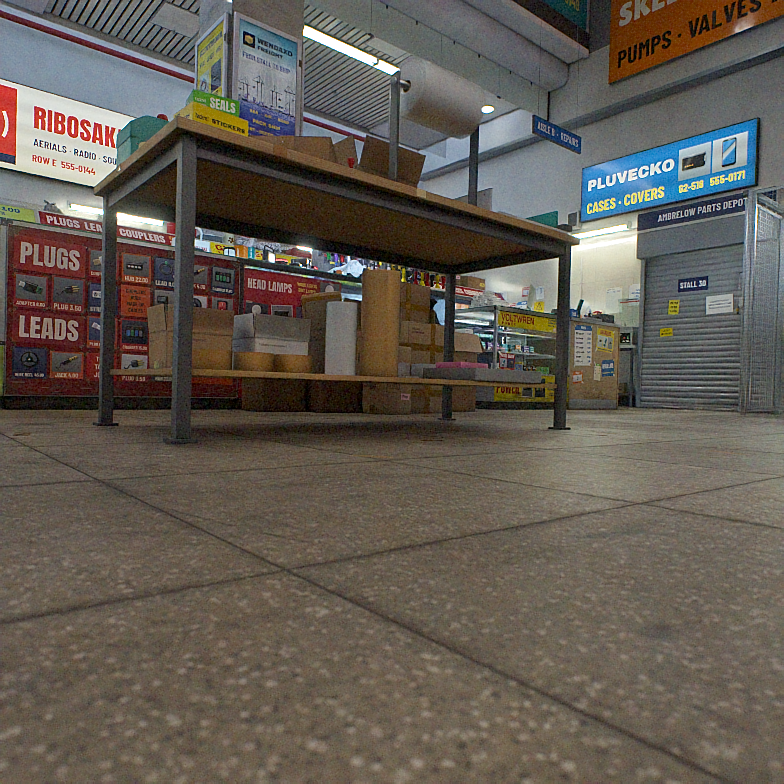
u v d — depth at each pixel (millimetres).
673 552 645
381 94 10012
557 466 1369
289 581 514
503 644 399
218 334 2204
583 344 6198
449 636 409
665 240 7612
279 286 4060
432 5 7719
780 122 7256
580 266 9298
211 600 464
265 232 2590
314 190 1929
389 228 2559
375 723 301
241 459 1335
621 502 935
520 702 325
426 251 2967
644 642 408
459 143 11268
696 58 8012
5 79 7707
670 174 8196
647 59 8450
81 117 8264
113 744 277
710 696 337
